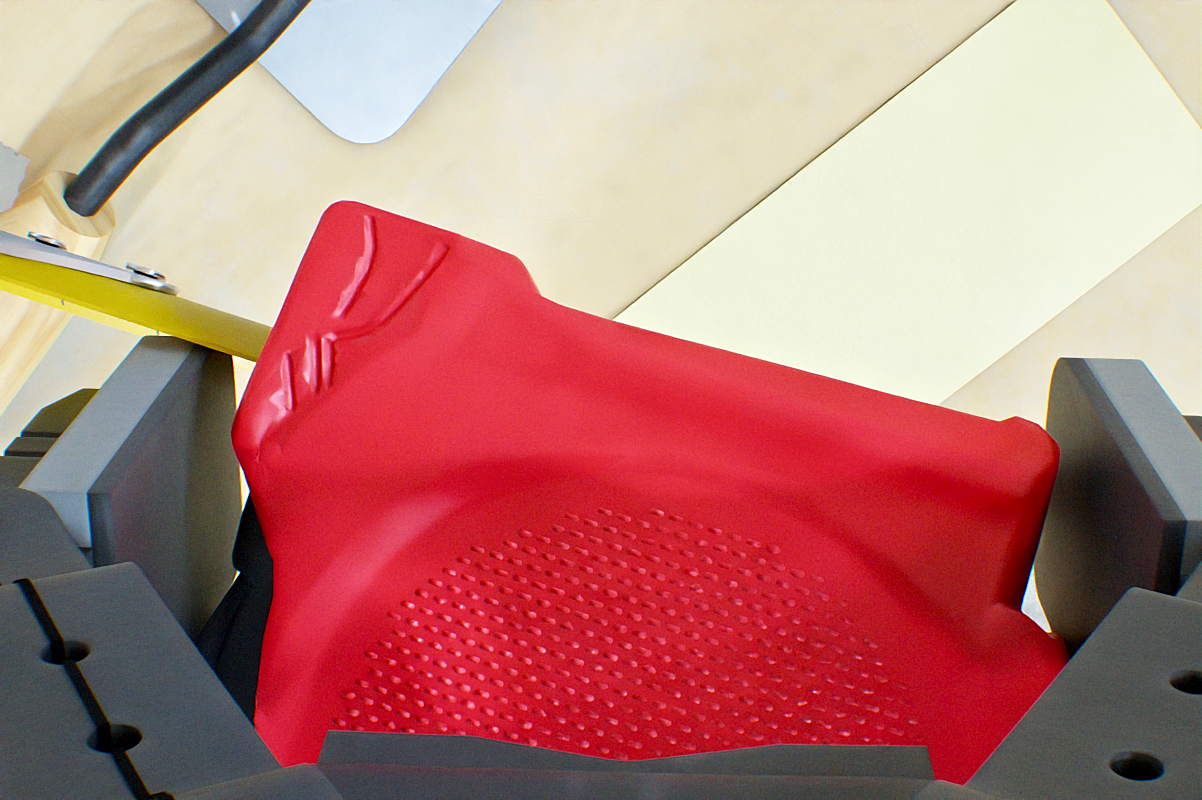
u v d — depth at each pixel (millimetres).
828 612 135
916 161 393
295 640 137
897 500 136
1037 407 406
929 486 136
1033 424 140
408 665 137
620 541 137
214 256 410
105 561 122
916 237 397
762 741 134
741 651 135
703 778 89
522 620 137
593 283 406
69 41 399
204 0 392
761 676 135
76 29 398
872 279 400
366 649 138
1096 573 137
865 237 398
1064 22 383
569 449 138
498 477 138
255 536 141
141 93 401
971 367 404
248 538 142
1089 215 393
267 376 139
